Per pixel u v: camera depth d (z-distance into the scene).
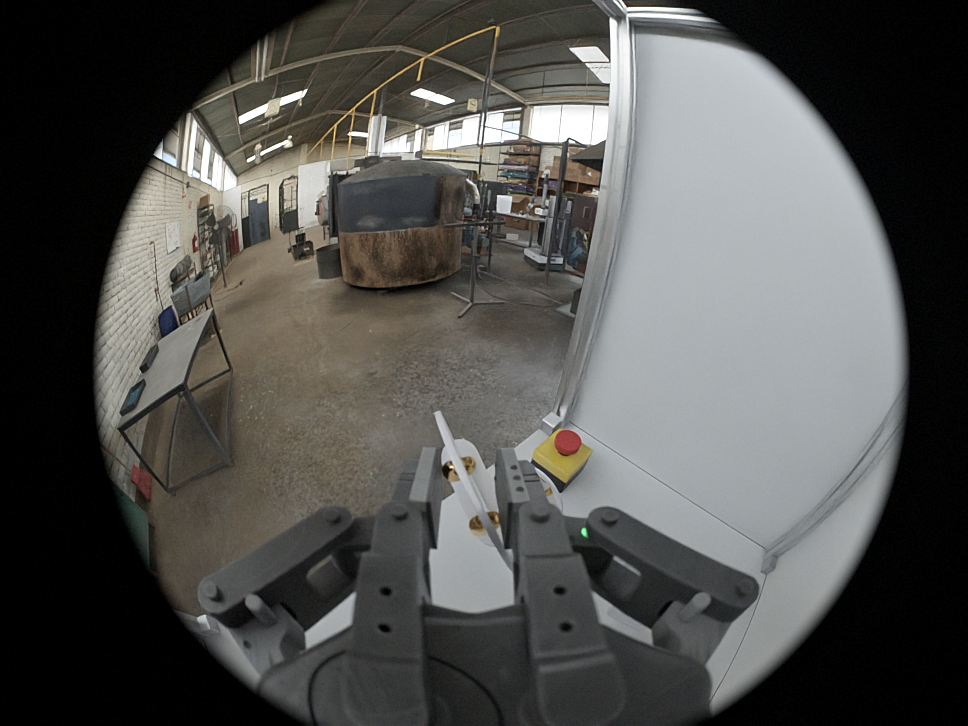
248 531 0.819
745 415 0.288
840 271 0.107
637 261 0.340
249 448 1.239
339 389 1.815
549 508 0.071
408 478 0.091
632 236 0.330
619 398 0.446
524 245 5.021
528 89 5.541
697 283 0.290
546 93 5.624
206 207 3.110
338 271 3.657
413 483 0.083
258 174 9.287
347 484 1.251
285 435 1.403
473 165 9.606
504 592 0.282
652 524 0.364
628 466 0.462
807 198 0.109
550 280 4.040
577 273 4.370
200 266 3.517
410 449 1.505
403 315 2.769
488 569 0.308
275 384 1.748
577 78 4.200
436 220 2.891
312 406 1.644
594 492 0.418
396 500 0.072
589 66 3.401
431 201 2.701
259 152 4.722
